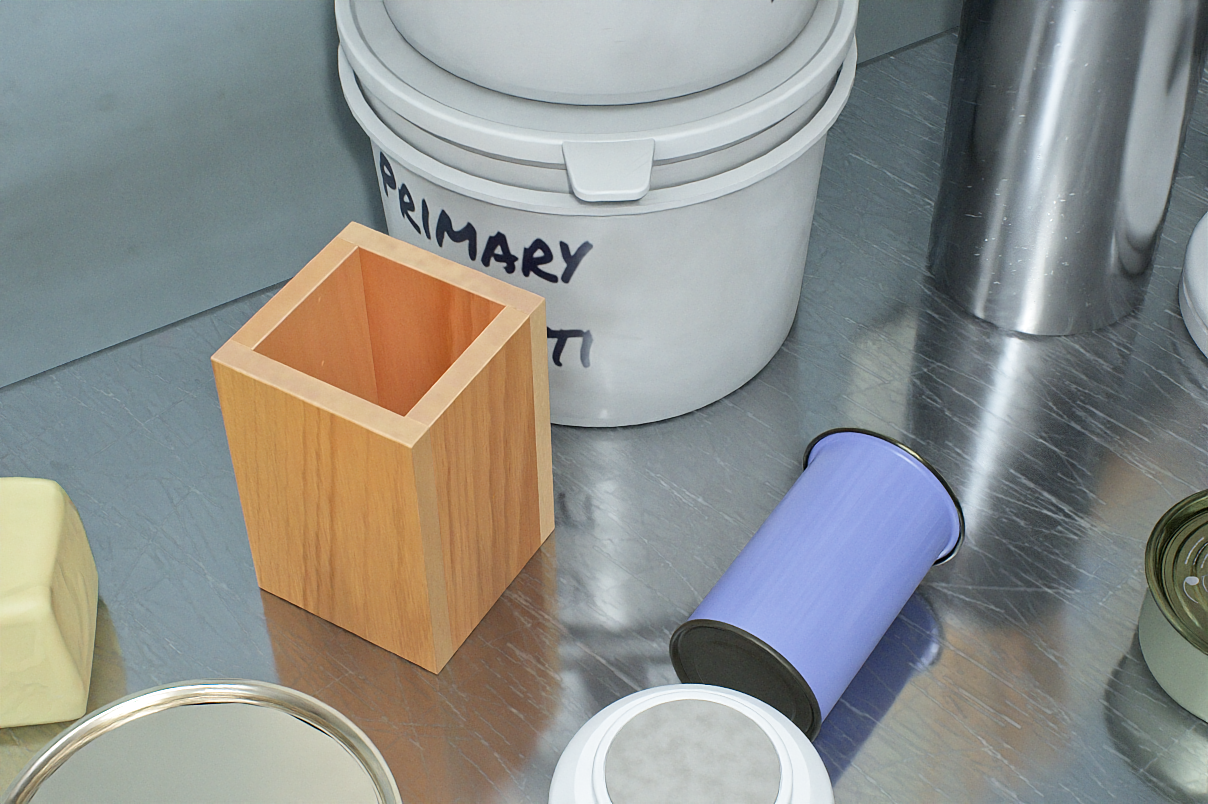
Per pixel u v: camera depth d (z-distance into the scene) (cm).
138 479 71.4
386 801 49.6
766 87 64.2
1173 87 68.5
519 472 65.0
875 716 63.9
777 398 74.0
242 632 66.5
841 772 62.4
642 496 70.6
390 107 64.7
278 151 87.0
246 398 60.4
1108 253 73.3
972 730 63.5
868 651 62.2
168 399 74.2
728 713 51.9
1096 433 72.6
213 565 68.6
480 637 66.3
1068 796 61.7
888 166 83.5
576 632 66.4
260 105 85.0
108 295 87.2
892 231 80.6
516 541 66.9
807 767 51.5
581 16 60.3
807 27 66.5
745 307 70.8
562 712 64.1
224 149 85.4
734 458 71.9
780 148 65.5
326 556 64.0
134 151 83.0
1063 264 73.4
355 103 67.5
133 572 68.4
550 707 64.3
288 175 88.2
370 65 64.9
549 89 62.7
